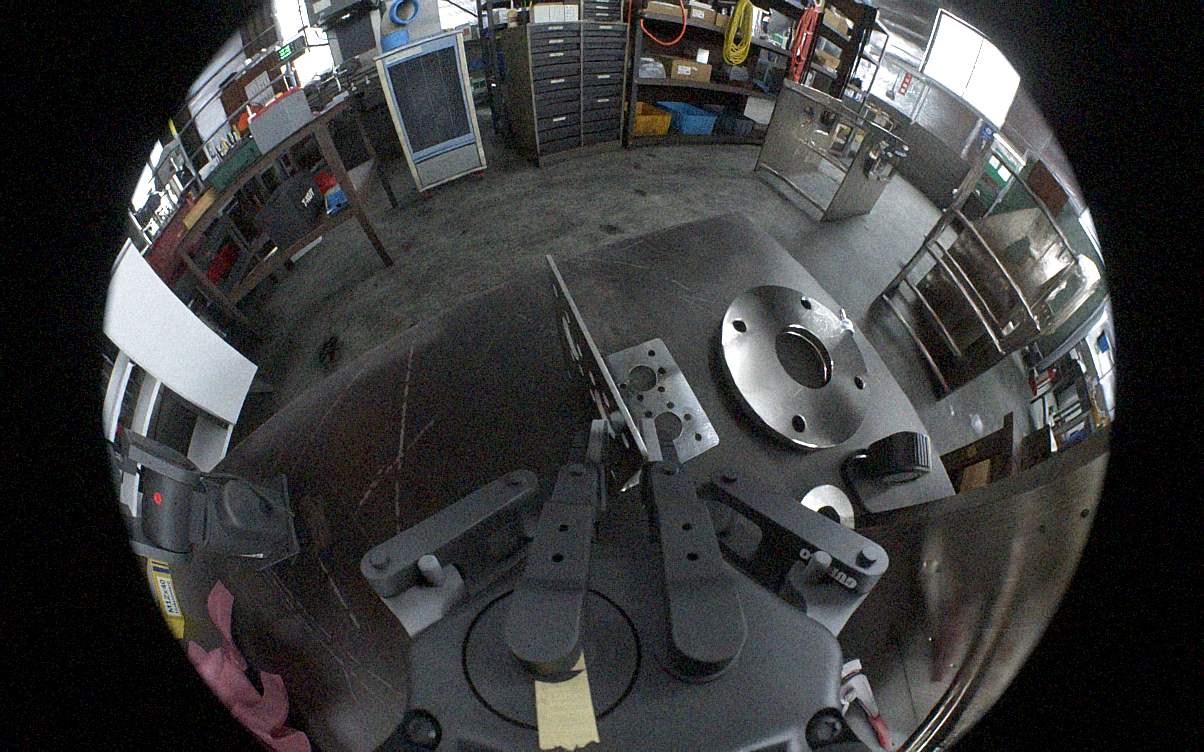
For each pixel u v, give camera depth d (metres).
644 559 0.059
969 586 0.062
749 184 1.603
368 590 0.146
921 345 0.988
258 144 0.339
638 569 0.056
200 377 0.400
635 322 0.262
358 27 0.831
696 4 0.827
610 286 0.280
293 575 0.132
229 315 0.698
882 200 1.990
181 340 0.294
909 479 0.170
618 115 1.501
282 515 0.149
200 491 0.071
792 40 1.115
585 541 0.058
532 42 0.850
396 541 0.057
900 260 1.448
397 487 0.187
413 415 0.215
